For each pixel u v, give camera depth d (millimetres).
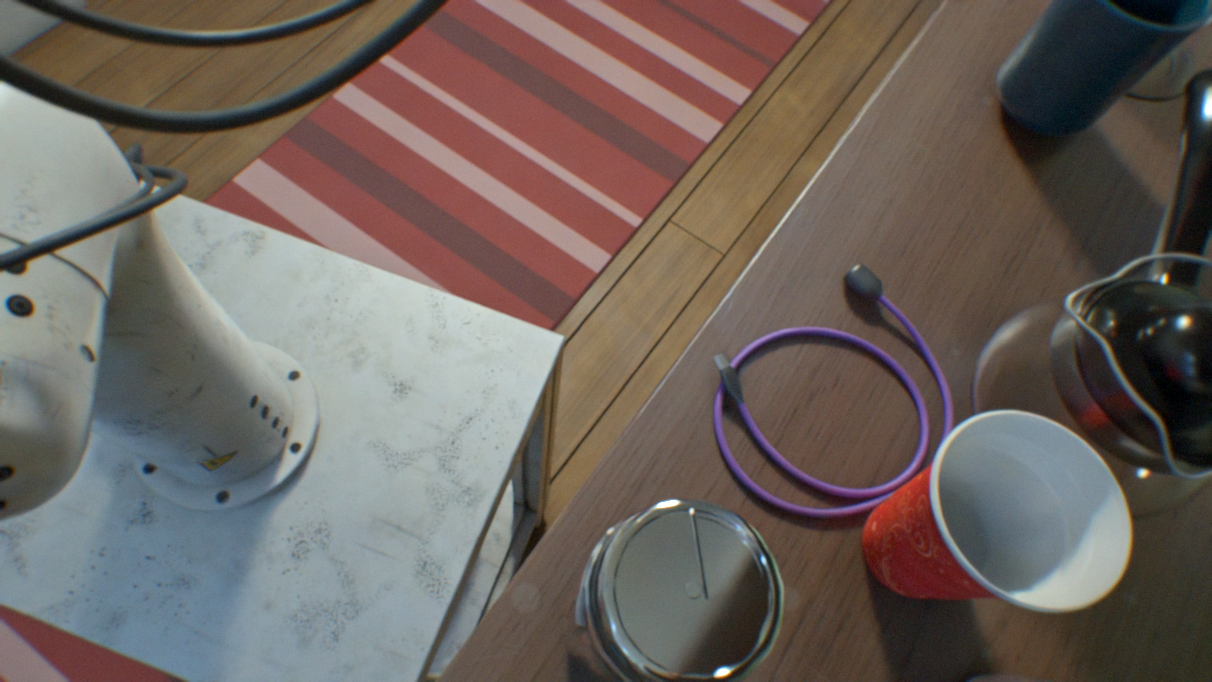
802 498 397
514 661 353
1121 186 502
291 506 509
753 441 407
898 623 375
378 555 501
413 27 196
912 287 455
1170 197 386
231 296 566
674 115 1512
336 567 496
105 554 487
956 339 443
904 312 448
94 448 513
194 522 499
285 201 1355
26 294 247
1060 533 318
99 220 247
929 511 299
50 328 252
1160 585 395
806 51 1623
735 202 1448
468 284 1320
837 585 380
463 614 964
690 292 1359
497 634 357
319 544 501
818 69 1605
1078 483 310
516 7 1593
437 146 1432
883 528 354
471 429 541
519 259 1349
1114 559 288
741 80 1566
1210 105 384
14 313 241
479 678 349
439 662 939
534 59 1540
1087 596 281
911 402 424
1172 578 397
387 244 1338
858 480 403
